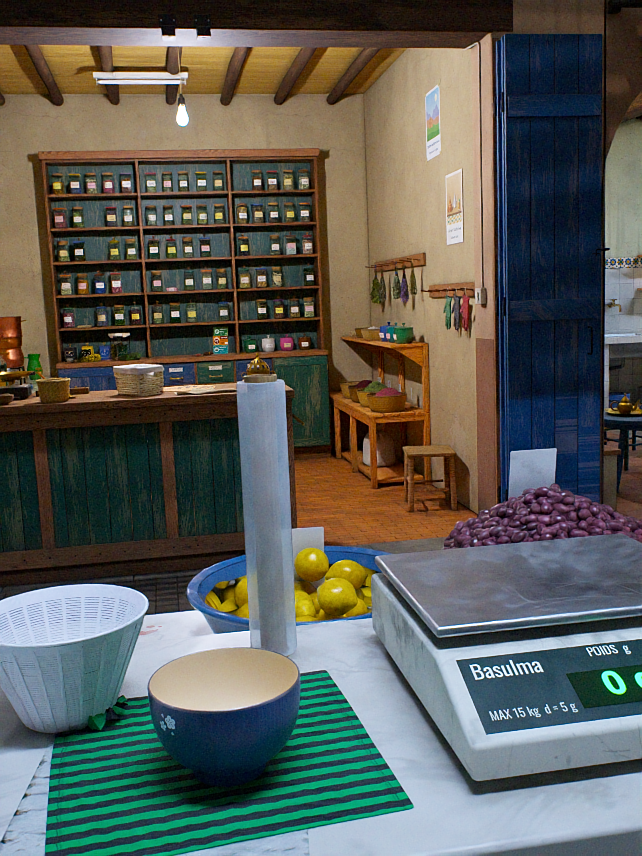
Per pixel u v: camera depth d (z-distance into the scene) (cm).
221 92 715.5
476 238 460.5
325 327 761.0
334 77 681.2
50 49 578.4
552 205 421.4
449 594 82.3
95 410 420.6
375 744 74.8
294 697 68.5
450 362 562.3
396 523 518.1
